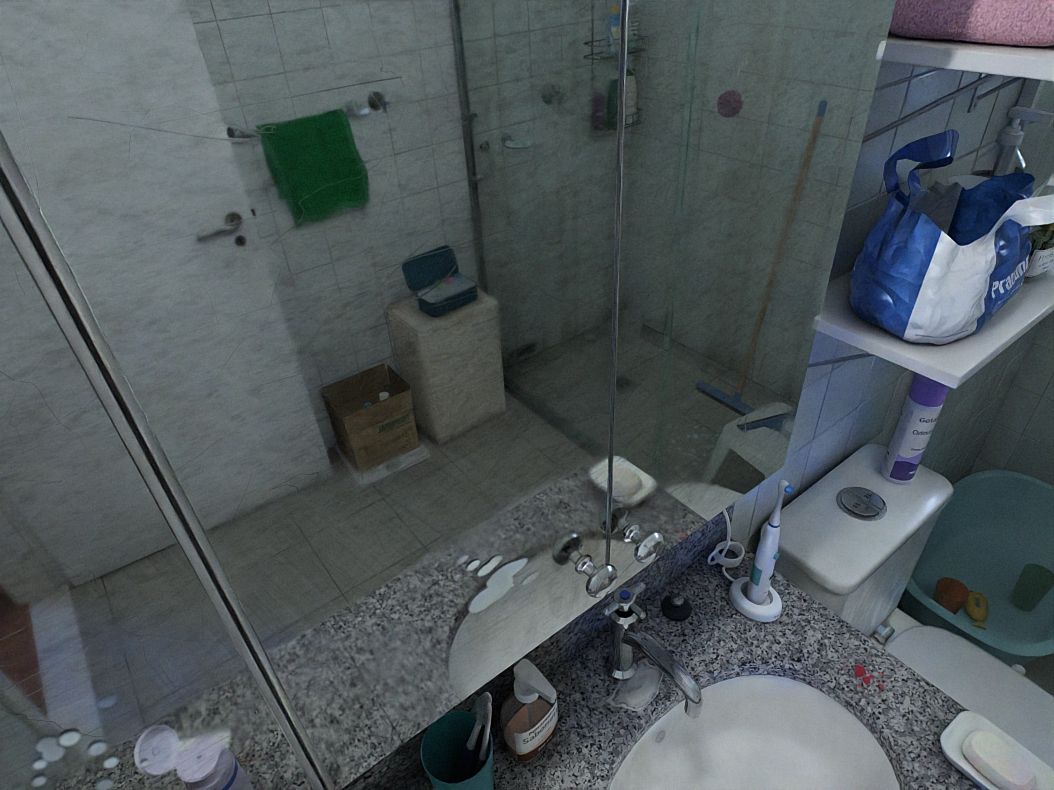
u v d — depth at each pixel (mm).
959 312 771
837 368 1129
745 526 1196
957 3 640
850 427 1305
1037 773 786
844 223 911
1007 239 781
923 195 901
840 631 958
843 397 1208
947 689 1291
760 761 975
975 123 1028
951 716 852
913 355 798
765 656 932
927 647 1365
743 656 934
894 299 797
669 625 980
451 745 786
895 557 1224
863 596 1204
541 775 819
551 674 926
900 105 862
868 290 821
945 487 1263
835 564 1129
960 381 766
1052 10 590
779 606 975
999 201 865
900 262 785
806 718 959
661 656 817
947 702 867
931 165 841
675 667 805
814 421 1173
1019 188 823
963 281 763
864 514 1204
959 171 1072
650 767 942
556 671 930
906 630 1409
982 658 1343
